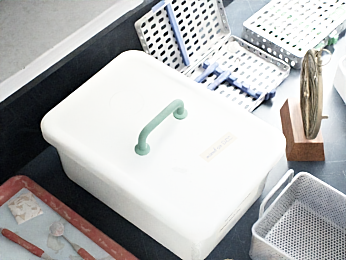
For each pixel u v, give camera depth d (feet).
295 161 3.706
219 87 4.068
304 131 3.667
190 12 4.052
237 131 3.292
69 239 3.368
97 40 3.603
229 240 3.381
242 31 4.404
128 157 3.187
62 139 3.248
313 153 3.669
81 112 3.373
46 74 3.434
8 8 1.986
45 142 3.720
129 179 3.093
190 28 4.082
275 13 4.352
